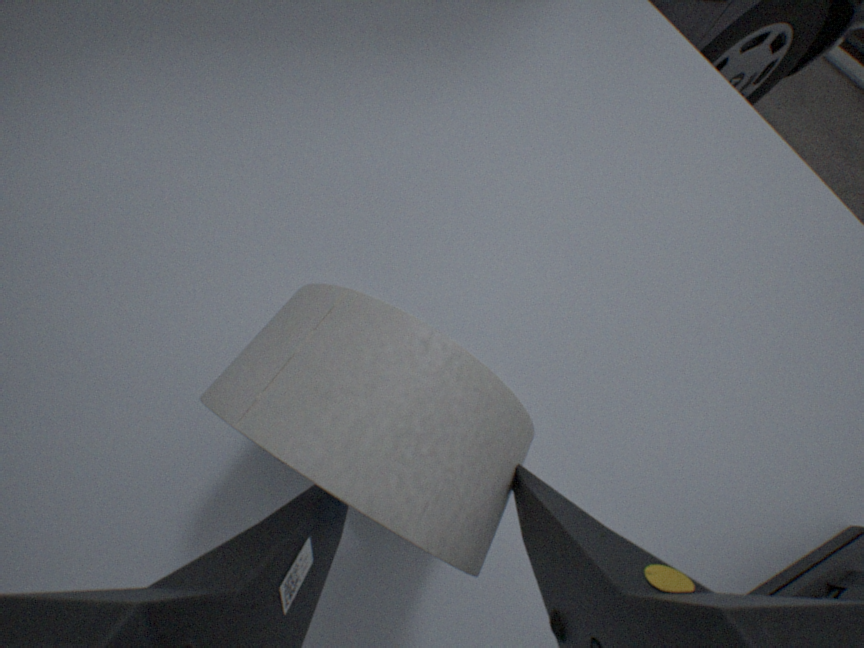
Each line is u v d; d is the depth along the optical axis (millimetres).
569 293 257
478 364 101
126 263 211
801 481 224
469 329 231
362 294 105
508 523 185
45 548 149
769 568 197
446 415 93
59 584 145
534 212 287
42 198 219
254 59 312
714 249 306
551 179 308
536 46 406
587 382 229
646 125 373
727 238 315
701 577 189
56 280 199
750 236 322
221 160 256
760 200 350
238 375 100
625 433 218
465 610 165
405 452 86
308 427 84
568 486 198
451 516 89
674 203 324
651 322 259
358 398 88
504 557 178
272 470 177
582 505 195
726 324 271
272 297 217
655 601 52
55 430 168
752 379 252
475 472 95
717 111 414
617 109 377
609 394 227
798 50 1320
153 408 180
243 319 208
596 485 201
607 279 269
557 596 82
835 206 370
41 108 250
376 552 170
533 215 286
